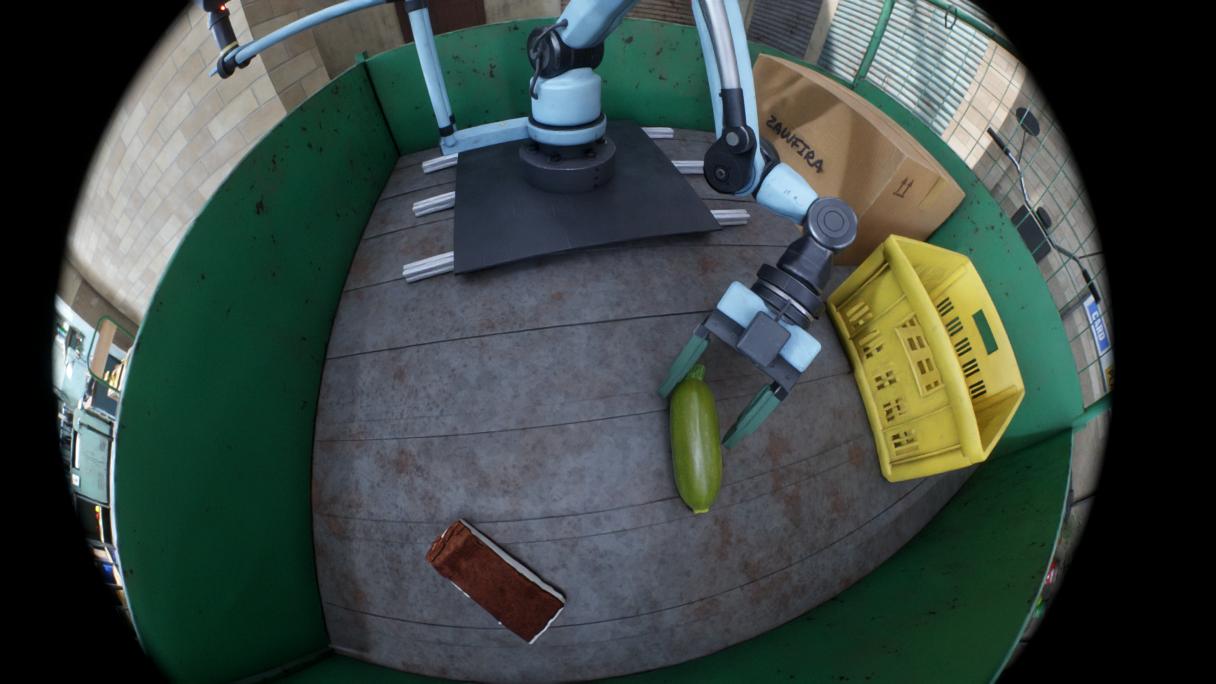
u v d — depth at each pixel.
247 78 0.238
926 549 0.182
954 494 0.249
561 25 0.214
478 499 0.287
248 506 0.166
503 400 0.332
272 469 0.216
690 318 0.379
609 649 0.221
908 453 0.241
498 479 0.296
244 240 0.190
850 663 0.102
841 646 0.131
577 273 0.406
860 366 0.327
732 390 0.336
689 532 0.274
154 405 0.078
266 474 0.205
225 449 0.156
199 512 0.102
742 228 0.458
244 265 0.195
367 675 0.158
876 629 0.122
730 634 0.221
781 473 0.294
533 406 0.327
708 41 0.149
